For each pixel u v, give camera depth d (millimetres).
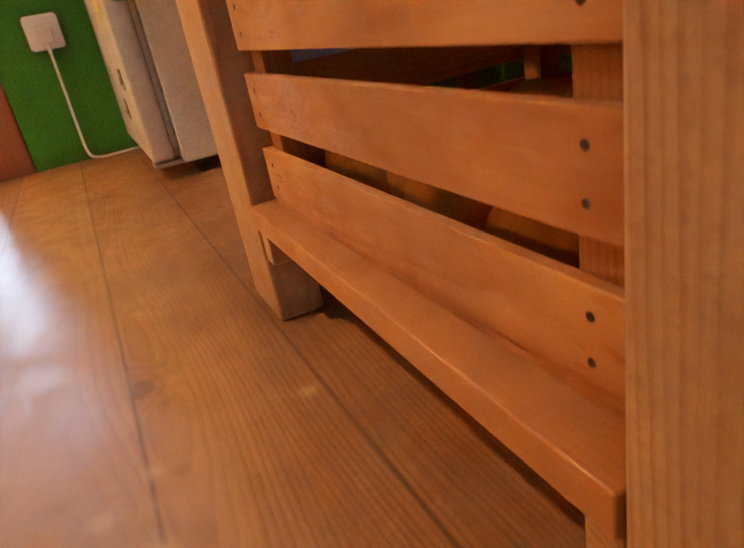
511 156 219
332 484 383
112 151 1656
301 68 498
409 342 300
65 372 577
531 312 240
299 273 584
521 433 228
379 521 350
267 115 465
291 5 353
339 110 341
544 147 202
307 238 442
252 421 457
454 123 244
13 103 1525
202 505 386
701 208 129
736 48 112
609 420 218
